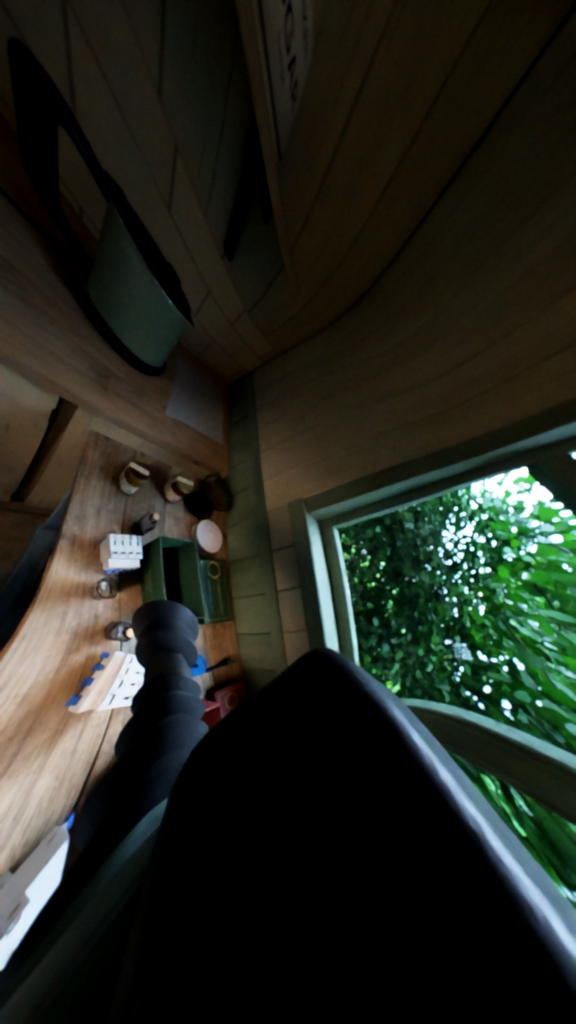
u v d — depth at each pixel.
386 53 0.529
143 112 0.518
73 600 0.331
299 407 0.753
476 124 0.597
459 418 0.457
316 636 0.535
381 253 0.658
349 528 1.544
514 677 1.182
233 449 0.882
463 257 0.551
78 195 0.569
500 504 1.103
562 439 0.414
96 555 0.385
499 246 0.515
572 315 0.417
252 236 0.596
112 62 0.502
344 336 0.721
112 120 0.523
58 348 0.412
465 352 0.483
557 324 0.422
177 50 0.501
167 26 0.494
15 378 0.401
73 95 0.518
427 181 0.613
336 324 0.760
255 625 0.656
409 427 0.531
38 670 0.293
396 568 1.279
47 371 0.383
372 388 0.612
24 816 0.286
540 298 0.447
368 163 0.575
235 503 0.804
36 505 0.791
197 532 0.630
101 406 0.436
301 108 0.530
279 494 0.712
